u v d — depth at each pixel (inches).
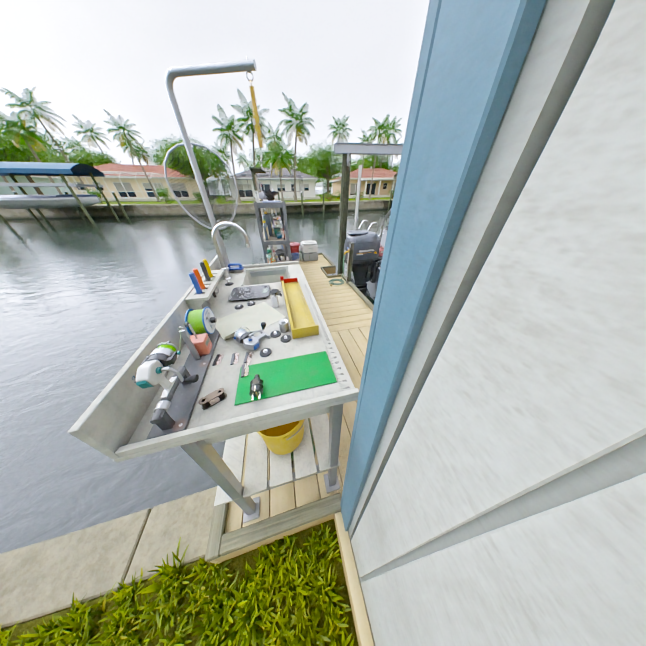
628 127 3.23
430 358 8.65
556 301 4.32
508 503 6.46
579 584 4.70
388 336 10.31
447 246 6.42
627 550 3.89
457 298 6.83
